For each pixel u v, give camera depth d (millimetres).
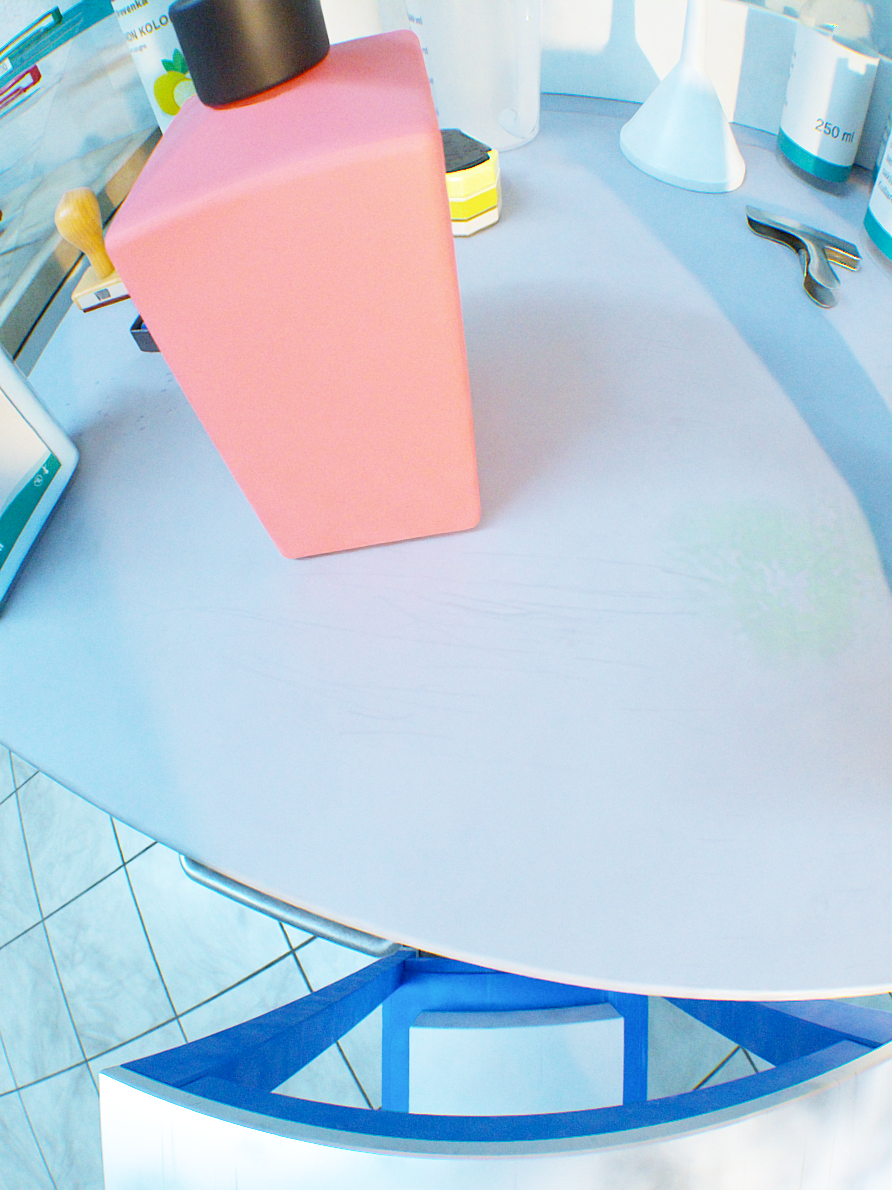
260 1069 265
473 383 226
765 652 162
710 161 256
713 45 264
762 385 205
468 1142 160
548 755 163
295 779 172
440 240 106
